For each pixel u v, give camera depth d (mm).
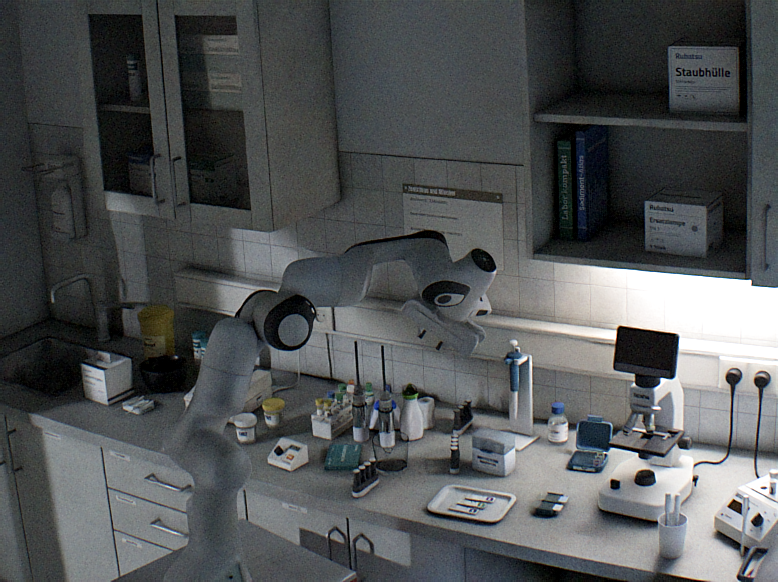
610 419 3001
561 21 2864
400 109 3255
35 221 4104
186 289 3687
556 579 3102
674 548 2347
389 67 3259
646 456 2585
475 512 2636
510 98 3070
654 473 2602
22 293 4045
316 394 3393
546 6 2787
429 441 3041
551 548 2458
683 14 2779
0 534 3557
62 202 3909
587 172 2777
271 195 3115
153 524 3098
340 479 2868
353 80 3328
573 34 2929
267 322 2455
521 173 3069
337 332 3386
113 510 3233
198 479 2400
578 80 2949
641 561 2360
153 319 3571
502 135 3094
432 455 2960
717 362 2766
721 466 2728
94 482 3260
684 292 2854
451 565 2619
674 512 2397
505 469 2806
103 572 3302
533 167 2732
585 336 2957
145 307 3644
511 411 3035
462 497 2724
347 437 3101
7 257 3992
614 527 2515
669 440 2566
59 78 3969
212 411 2443
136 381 3553
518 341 3066
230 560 2450
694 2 2761
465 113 3147
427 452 2979
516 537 2521
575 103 2802
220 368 2446
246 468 2387
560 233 2818
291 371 3568
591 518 2567
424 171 3228
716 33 2739
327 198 3332
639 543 2433
